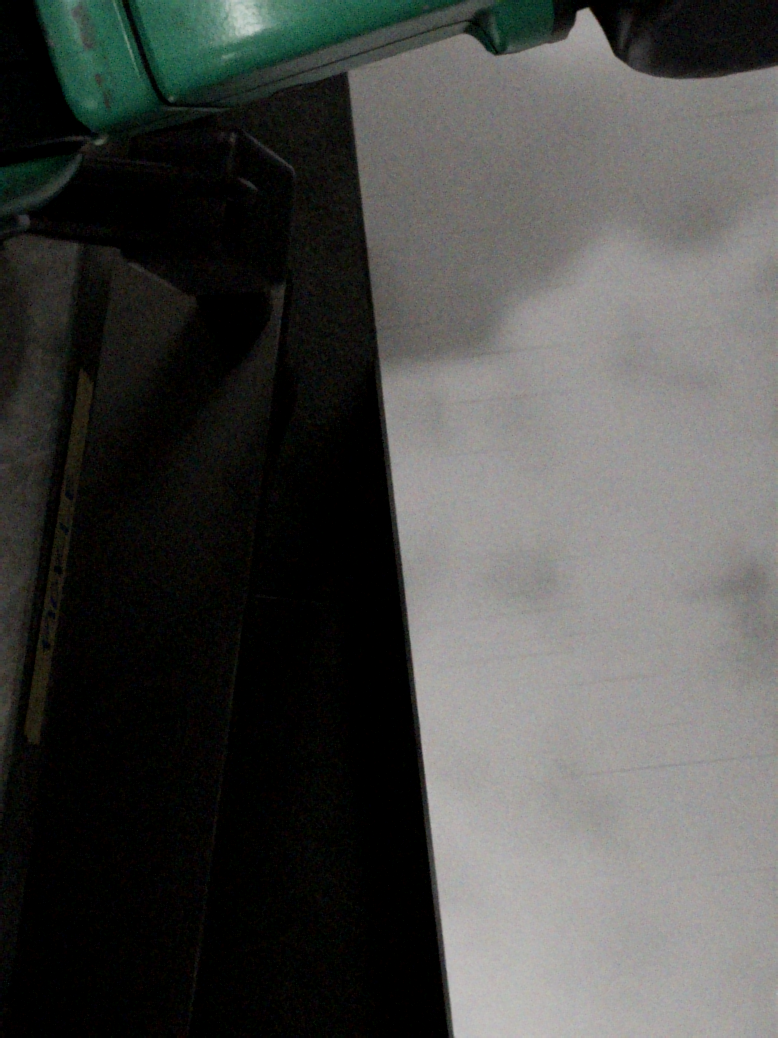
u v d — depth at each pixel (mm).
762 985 632
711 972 632
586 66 674
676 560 651
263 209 351
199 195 333
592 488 655
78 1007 1257
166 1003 1256
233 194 335
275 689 1503
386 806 1489
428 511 655
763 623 647
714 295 662
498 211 668
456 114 673
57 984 1260
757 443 655
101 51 248
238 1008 1472
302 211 1554
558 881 637
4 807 597
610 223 667
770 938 633
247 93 266
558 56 675
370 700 1500
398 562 654
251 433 1305
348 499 1522
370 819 1488
